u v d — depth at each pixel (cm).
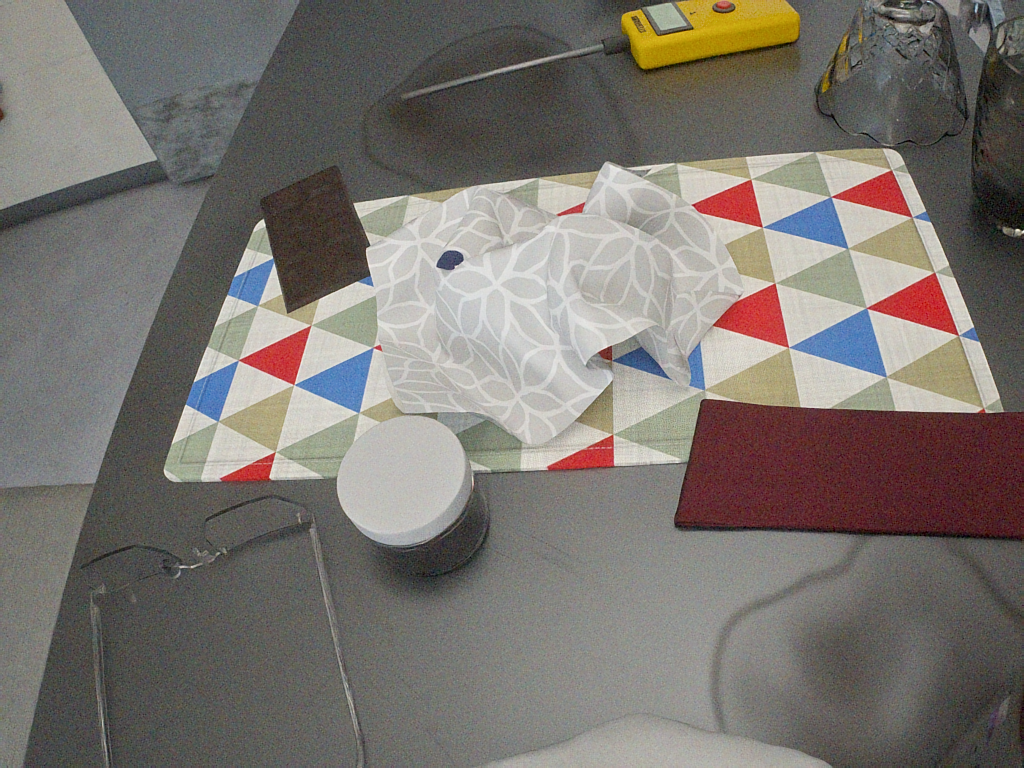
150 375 44.7
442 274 35.8
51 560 136.6
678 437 34.0
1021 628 25.5
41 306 193.7
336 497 36.3
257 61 179.7
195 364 44.4
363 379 40.1
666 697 27.5
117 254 198.9
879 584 28.2
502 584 31.8
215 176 57.4
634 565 31.1
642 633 29.3
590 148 48.7
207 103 189.1
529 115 52.6
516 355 34.3
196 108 190.2
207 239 52.1
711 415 33.4
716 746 24.4
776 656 27.5
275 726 29.8
